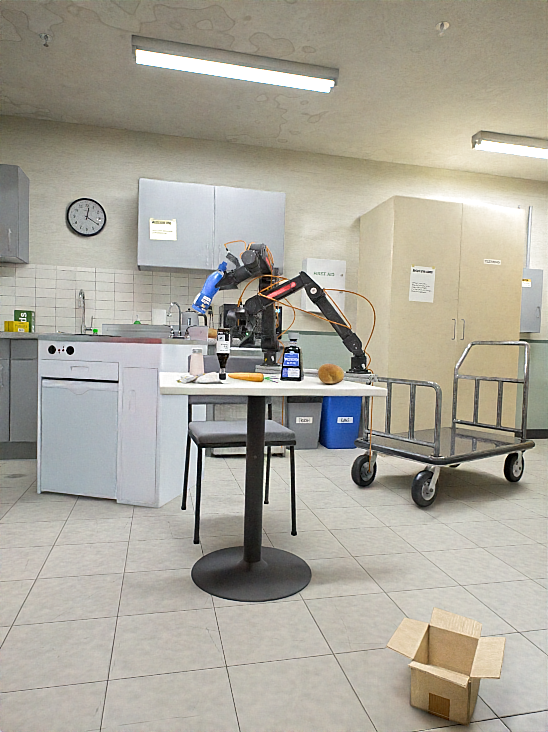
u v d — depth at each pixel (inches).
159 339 101.18
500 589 71.83
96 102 142.41
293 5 99.46
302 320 176.28
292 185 173.13
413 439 112.80
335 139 162.71
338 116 146.50
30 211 154.80
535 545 88.75
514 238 163.42
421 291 156.77
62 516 96.11
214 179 167.01
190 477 117.71
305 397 163.63
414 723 45.52
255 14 102.50
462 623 53.62
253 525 73.48
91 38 112.33
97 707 46.31
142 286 163.09
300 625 60.97
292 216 173.65
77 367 106.91
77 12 103.57
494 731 44.85
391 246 154.60
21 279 154.83
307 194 174.49
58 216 156.68
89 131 157.53
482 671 45.50
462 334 160.80
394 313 155.08
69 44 114.86
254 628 60.02
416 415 158.48
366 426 124.35
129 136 160.30
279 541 87.04
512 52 112.78
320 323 177.83
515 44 109.83
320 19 103.45
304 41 111.06
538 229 196.26
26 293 155.34
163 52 113.19
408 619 54.63
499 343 139.73
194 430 90.34
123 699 47.44
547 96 131.55
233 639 57.65
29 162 154.07
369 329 169.49
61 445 107.97
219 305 169.06
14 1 100.78
